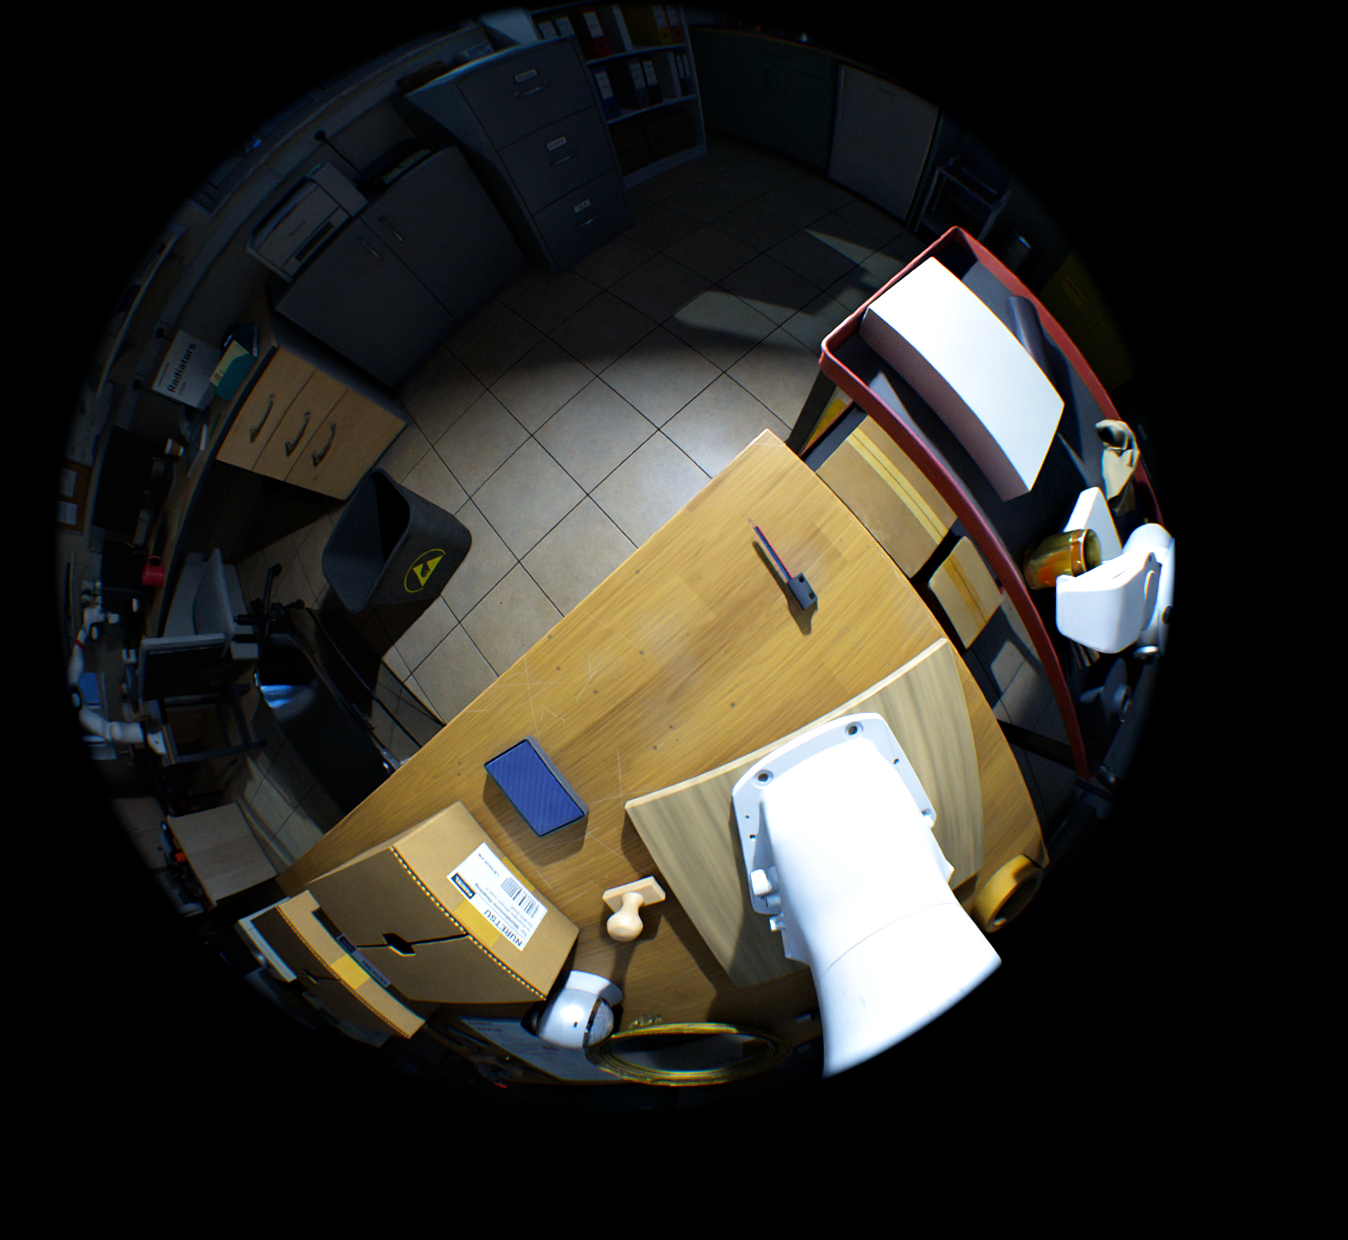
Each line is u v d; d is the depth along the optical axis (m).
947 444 0.287
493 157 0.723
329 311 0.903
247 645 1.471
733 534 0.310
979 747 0.230
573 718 0.321
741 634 0.300
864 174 0.931
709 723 0.297
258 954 0.395
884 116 0.506
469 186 0.851
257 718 1.527
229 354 0.617
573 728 0.320
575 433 1.248
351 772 0.916
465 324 1.431
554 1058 0.242
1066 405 0.235
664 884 0.283
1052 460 0.244
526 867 0.312
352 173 0.730
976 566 0.629
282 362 0.766
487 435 1.322
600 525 1.194
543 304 1.353
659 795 0.286
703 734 0.297
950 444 0.286
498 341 1.373
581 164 0.910
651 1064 0.192
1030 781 0.704
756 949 0.237
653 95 0.849
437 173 0.733
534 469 1.264
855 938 0.118
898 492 0.659
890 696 0.253
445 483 1.338
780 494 0.305
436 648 1.273
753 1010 0.224
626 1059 0.202
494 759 0.330
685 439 1.168
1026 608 0.234
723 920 0.252
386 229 0.805
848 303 1.091
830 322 1.102
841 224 1.122
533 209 1.000
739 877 0.258
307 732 0.974
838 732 0.252
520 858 0.315
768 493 0.308
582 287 1.326
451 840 0.282
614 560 1.173
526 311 1.366
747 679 0.295
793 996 0.217
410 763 0.352
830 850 0.178
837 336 0.302
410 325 1.206
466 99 0.469
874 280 1.072
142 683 0.608
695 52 0.669
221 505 1.333
